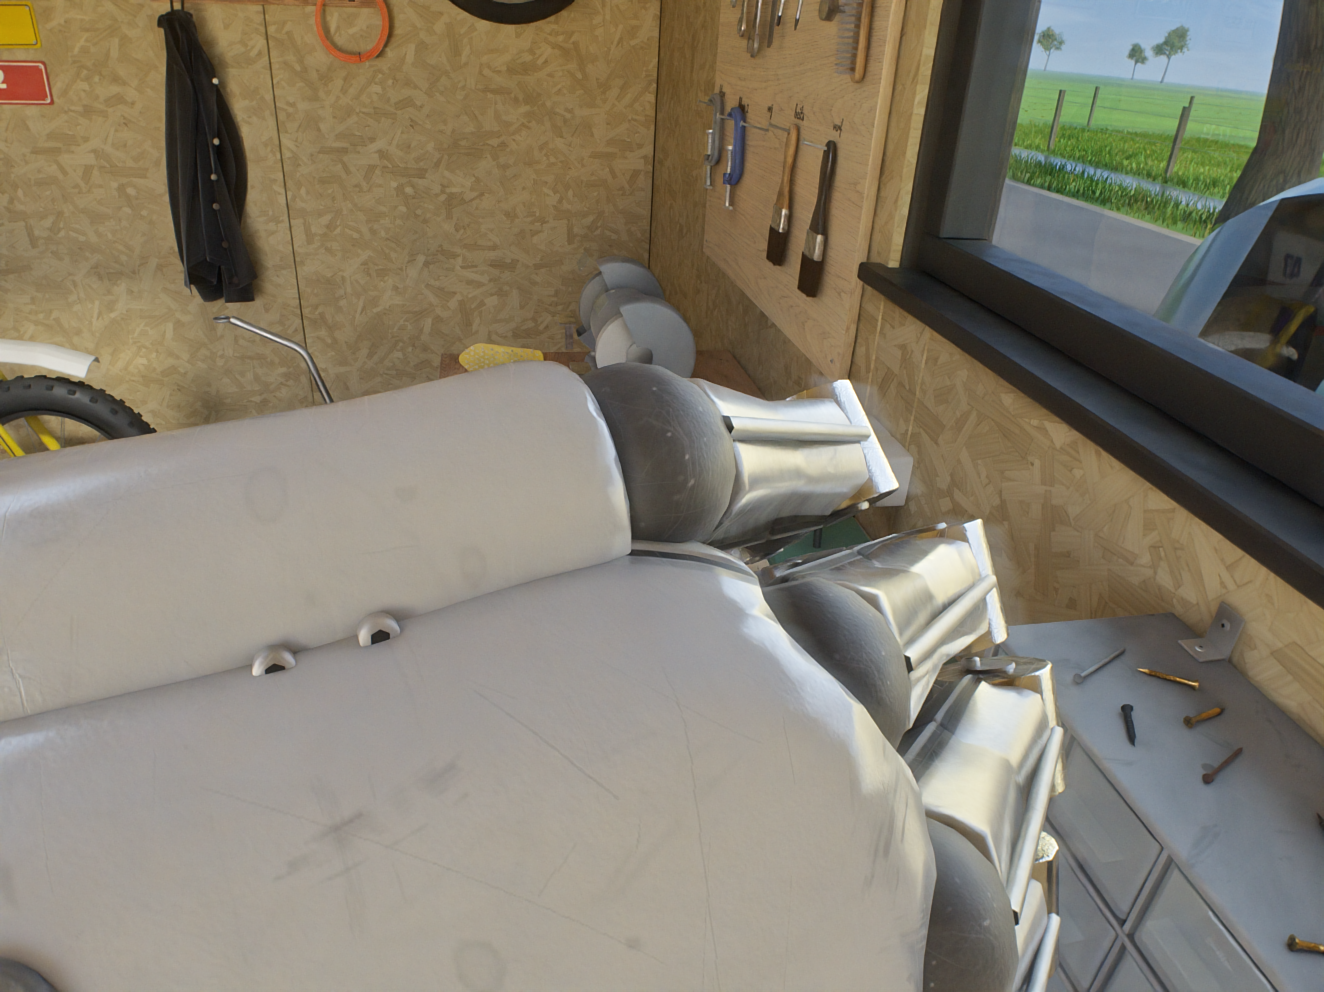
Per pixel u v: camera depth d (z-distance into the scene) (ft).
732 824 0.176
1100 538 2.475
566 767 0.166
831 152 4.012
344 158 8.242
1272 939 1.343
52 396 7.193
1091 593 2.524
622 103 8.472
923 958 0.199
